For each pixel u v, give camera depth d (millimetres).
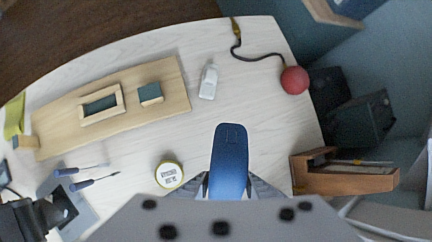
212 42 354
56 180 252
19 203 119
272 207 56
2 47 748
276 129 354
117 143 297
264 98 358
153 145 309
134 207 54
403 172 288
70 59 962
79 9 1008
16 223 99
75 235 243
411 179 212
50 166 260
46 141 249
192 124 326
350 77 727
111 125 282
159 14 1123
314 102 666
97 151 288
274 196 93
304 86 326
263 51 374
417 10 174
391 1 286
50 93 276
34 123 245
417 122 368
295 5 488
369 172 182
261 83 361
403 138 462
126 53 319
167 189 282
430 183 115
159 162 307
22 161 239
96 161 285
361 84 667
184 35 346
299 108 372
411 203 173
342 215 296
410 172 217
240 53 362
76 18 996
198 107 332
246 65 361
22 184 230
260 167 338
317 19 423
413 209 145
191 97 332
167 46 336
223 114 338
